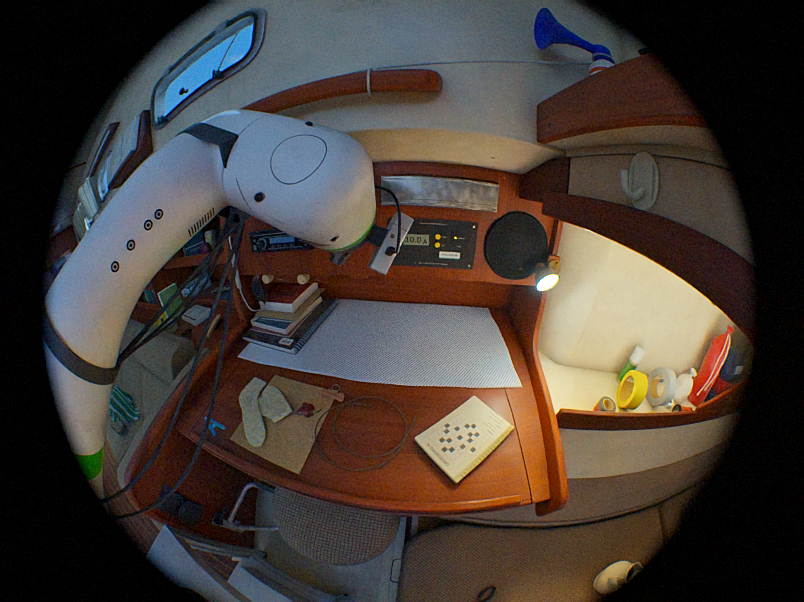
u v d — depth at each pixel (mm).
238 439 375
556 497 245
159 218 88
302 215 139
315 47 174
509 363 644
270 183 124
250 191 130
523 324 728
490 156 381
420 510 278
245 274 684
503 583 211
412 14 128
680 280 277
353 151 129
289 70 202
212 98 201
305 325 786
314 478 339
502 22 111
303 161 119
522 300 768
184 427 348
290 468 345
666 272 304
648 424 283
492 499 282
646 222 121
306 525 329
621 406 371
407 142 359
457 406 519
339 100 257
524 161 364
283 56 177
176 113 186
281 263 653
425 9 117
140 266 85
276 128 115
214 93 194
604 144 157
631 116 64
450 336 777
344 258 403
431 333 793
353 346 724
